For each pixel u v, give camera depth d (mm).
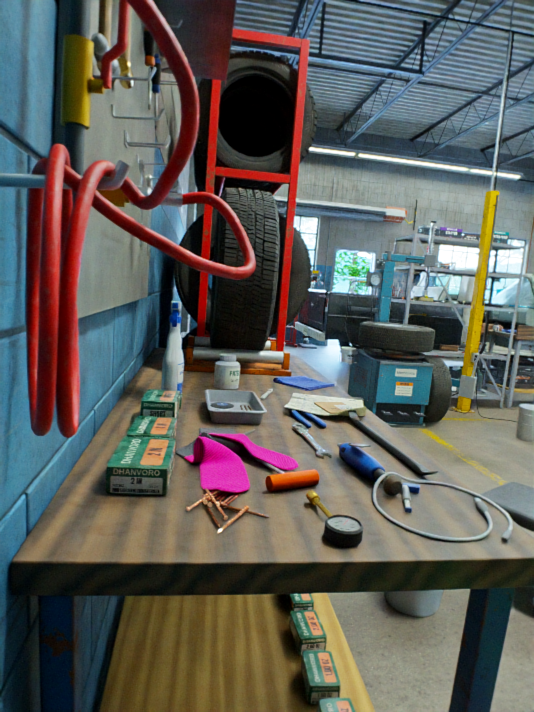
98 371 1011
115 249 999
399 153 10277
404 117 9003
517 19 5522
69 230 355
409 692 1474
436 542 662
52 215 340
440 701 1446
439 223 10643
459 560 622
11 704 566
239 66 2320
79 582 554
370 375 4562
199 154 2633
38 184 406
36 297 468
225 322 1703
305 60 2300
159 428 959
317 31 6237
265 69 2347
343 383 6505
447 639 1725
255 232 1653
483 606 690
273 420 1209
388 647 1666
